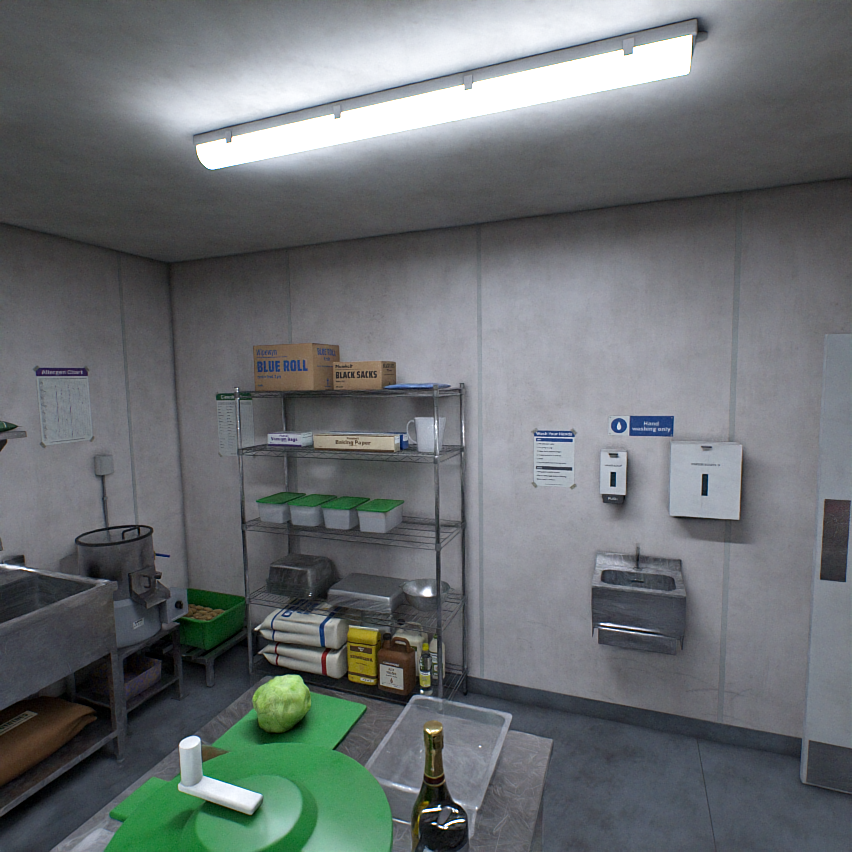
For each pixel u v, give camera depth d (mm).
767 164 2118
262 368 3008
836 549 2256
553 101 1608
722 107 1658
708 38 1315
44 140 1796
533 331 2826
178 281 3657
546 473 2871
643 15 1227
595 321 2709
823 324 2364
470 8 1195
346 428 3289
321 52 1347
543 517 2900
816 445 2417
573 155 2005
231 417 3600
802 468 2445
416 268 3028
